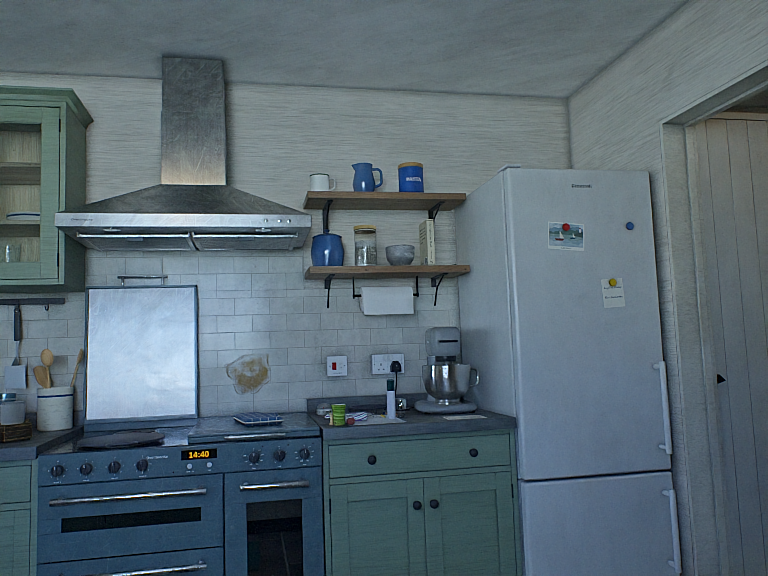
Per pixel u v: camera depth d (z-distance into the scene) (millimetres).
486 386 2690
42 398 2482
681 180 2505
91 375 2624
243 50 2609
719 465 2403
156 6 2259
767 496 2576
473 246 2817
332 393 2862
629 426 2429
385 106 3053
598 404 2413
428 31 2506
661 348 2489
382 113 3047
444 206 2965
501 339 2522
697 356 2443
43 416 2475
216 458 2148
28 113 2438
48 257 2401
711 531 2382
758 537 2550
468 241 2880
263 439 2193
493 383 2612
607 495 2384
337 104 3007
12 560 2030
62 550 2025
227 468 2151
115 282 2726
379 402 2887
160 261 2771
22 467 2054
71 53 2584
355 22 2417
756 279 2666
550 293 2419
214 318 2792
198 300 2786
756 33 2044
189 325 2729
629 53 2718
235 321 2809
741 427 2584
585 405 2402
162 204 2406
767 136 2747
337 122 2998
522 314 2388
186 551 2097
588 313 2442
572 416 2387
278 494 2172
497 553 2342
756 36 2044
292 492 2182
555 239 2444
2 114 2419
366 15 2370
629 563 2375
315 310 2883
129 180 2786
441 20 2426
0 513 2029
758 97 3331
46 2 2211
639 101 2654
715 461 2402
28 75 2747
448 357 2626
